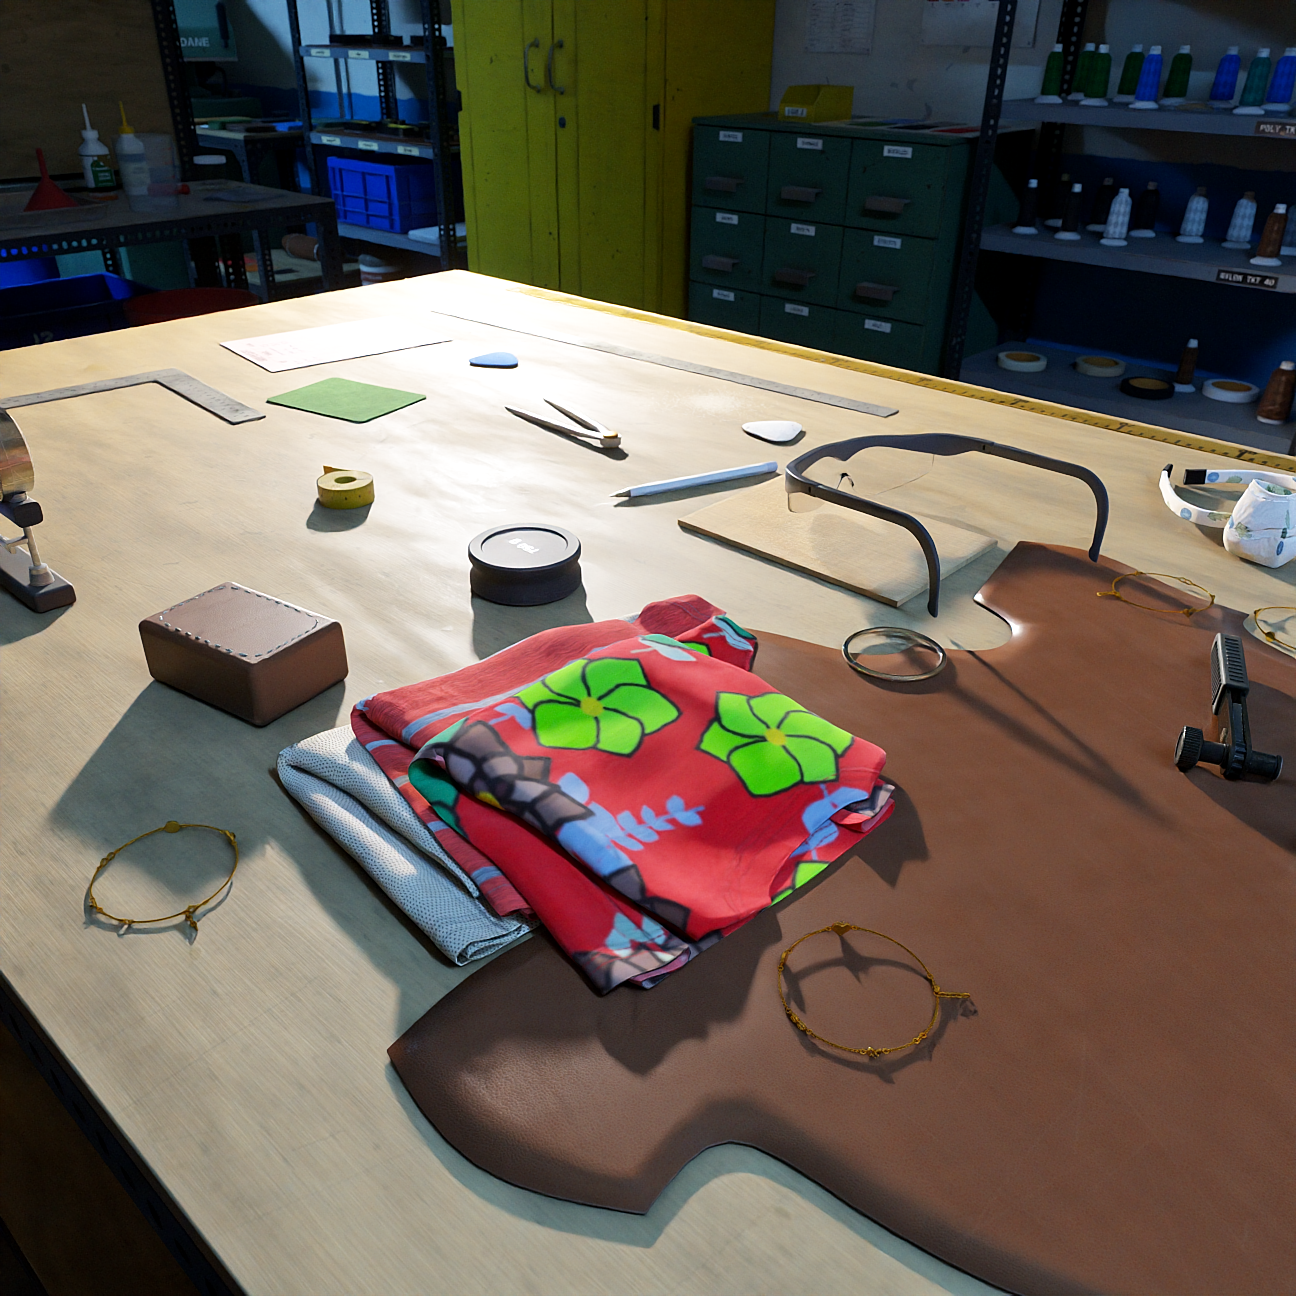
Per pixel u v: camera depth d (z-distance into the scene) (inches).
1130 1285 12.12
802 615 25.85
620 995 15.64
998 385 99.59
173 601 26.17
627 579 27.42
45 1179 41.39
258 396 40.20
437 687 21.09
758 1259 12.43
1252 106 81.60
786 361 44.96
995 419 38.68
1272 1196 13.06
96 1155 42.27
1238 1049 14.92
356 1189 13.13
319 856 18.31
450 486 32.71
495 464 34.35
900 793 19.79
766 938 16.64
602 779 18.83
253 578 27.27
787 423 37.37
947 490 32.80
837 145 99.57
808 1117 13.94
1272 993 15.79
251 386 41.27
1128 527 30.53
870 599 26.60
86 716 21.87
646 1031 15.09
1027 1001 15.62
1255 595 26.97
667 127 110.10
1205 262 85.17
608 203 117.32
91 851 18.36
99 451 35.03
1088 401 94.57
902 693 22.72
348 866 18.10
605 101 112.65
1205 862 18.24
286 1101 14.18
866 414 39.03
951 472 34.11
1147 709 22.28
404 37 155.94
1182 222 93.11
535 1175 13.21
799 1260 12.43
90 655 23.94
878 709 22.19
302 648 21.74
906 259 99.03
